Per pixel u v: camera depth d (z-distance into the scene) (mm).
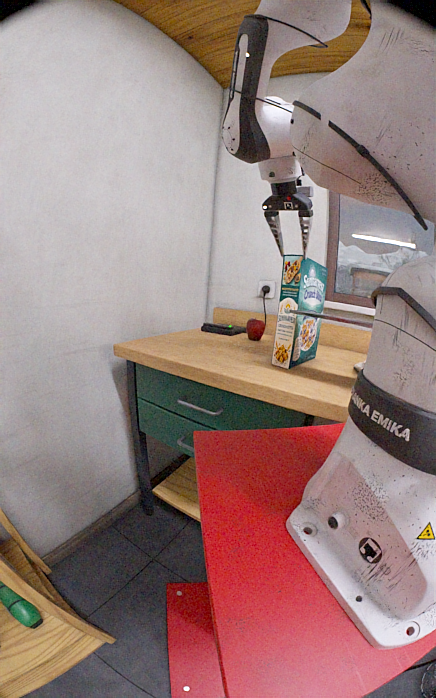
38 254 483
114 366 823
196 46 428
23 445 542
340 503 144
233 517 183
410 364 110
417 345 105
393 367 123
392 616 62
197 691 212
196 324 1228
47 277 528
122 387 878
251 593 112
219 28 290
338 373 589
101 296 706
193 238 1033
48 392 606
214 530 168
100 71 306
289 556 141
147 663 309
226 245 1124
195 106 718
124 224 695
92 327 705
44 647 169
